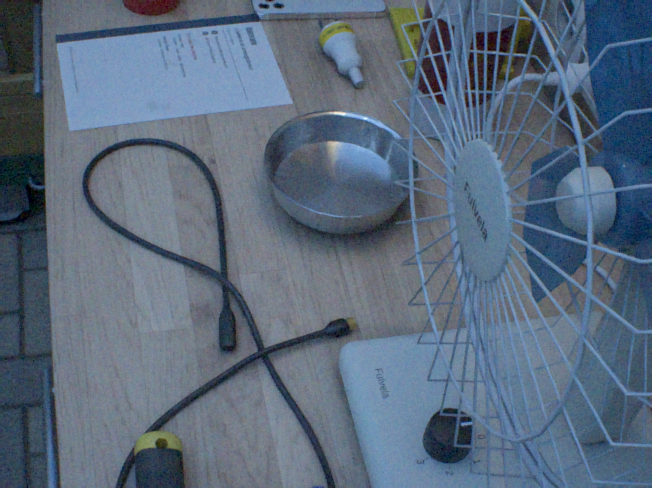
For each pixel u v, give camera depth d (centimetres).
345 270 81.1
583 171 37.9
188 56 97.4
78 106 91.0
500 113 45.6
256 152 89.2
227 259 80.6
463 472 66.3
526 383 71.7
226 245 81.6
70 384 71.2
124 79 94.2
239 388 72.6
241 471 68.1
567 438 68.8
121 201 83.7
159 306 76.8
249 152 89.2
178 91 93.7
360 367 71.3
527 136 94.5
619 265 84.5
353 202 84.6
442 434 65.6
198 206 84.2
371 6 104.7
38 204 202.7
